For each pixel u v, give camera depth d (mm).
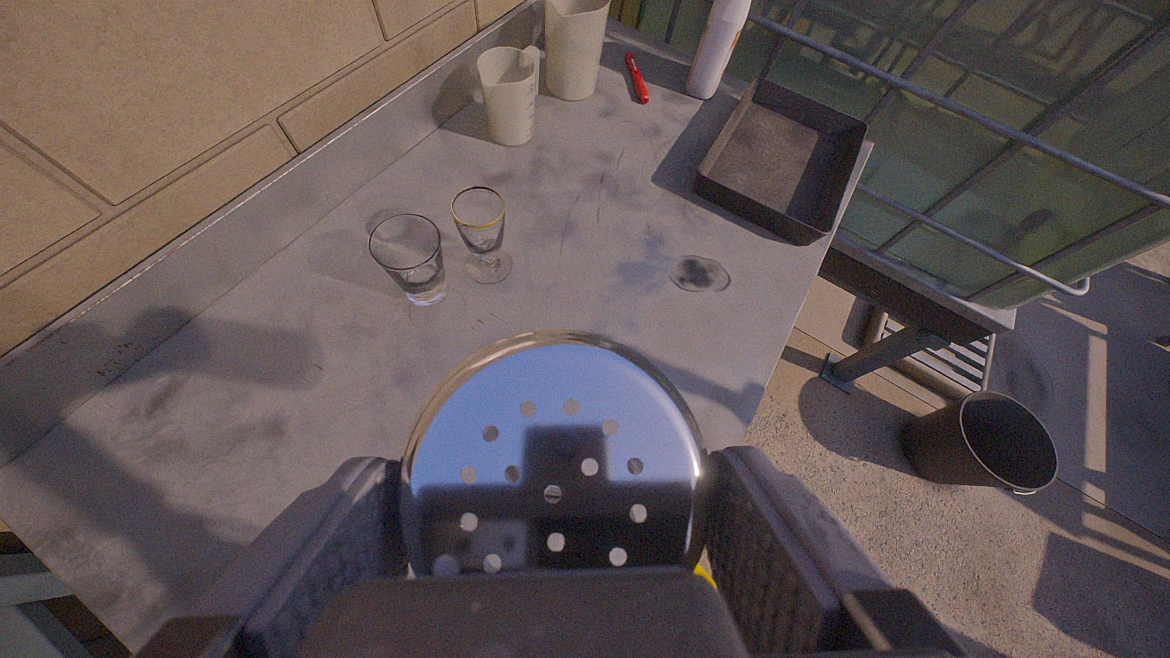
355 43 564
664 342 551
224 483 429
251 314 512
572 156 686
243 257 515
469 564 88
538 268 583
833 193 676
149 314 457
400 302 539
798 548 70
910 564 1295
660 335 555
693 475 91
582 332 103
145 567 393
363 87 608
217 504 421
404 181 628
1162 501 1469
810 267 632
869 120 855
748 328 574
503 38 702
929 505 1382
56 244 419
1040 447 1256
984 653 1208
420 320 531
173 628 56
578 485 90
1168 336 1763
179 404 459
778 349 564
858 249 1074
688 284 596
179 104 439
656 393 94
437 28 663
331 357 499
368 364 499
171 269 451
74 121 380
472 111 710
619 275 591
